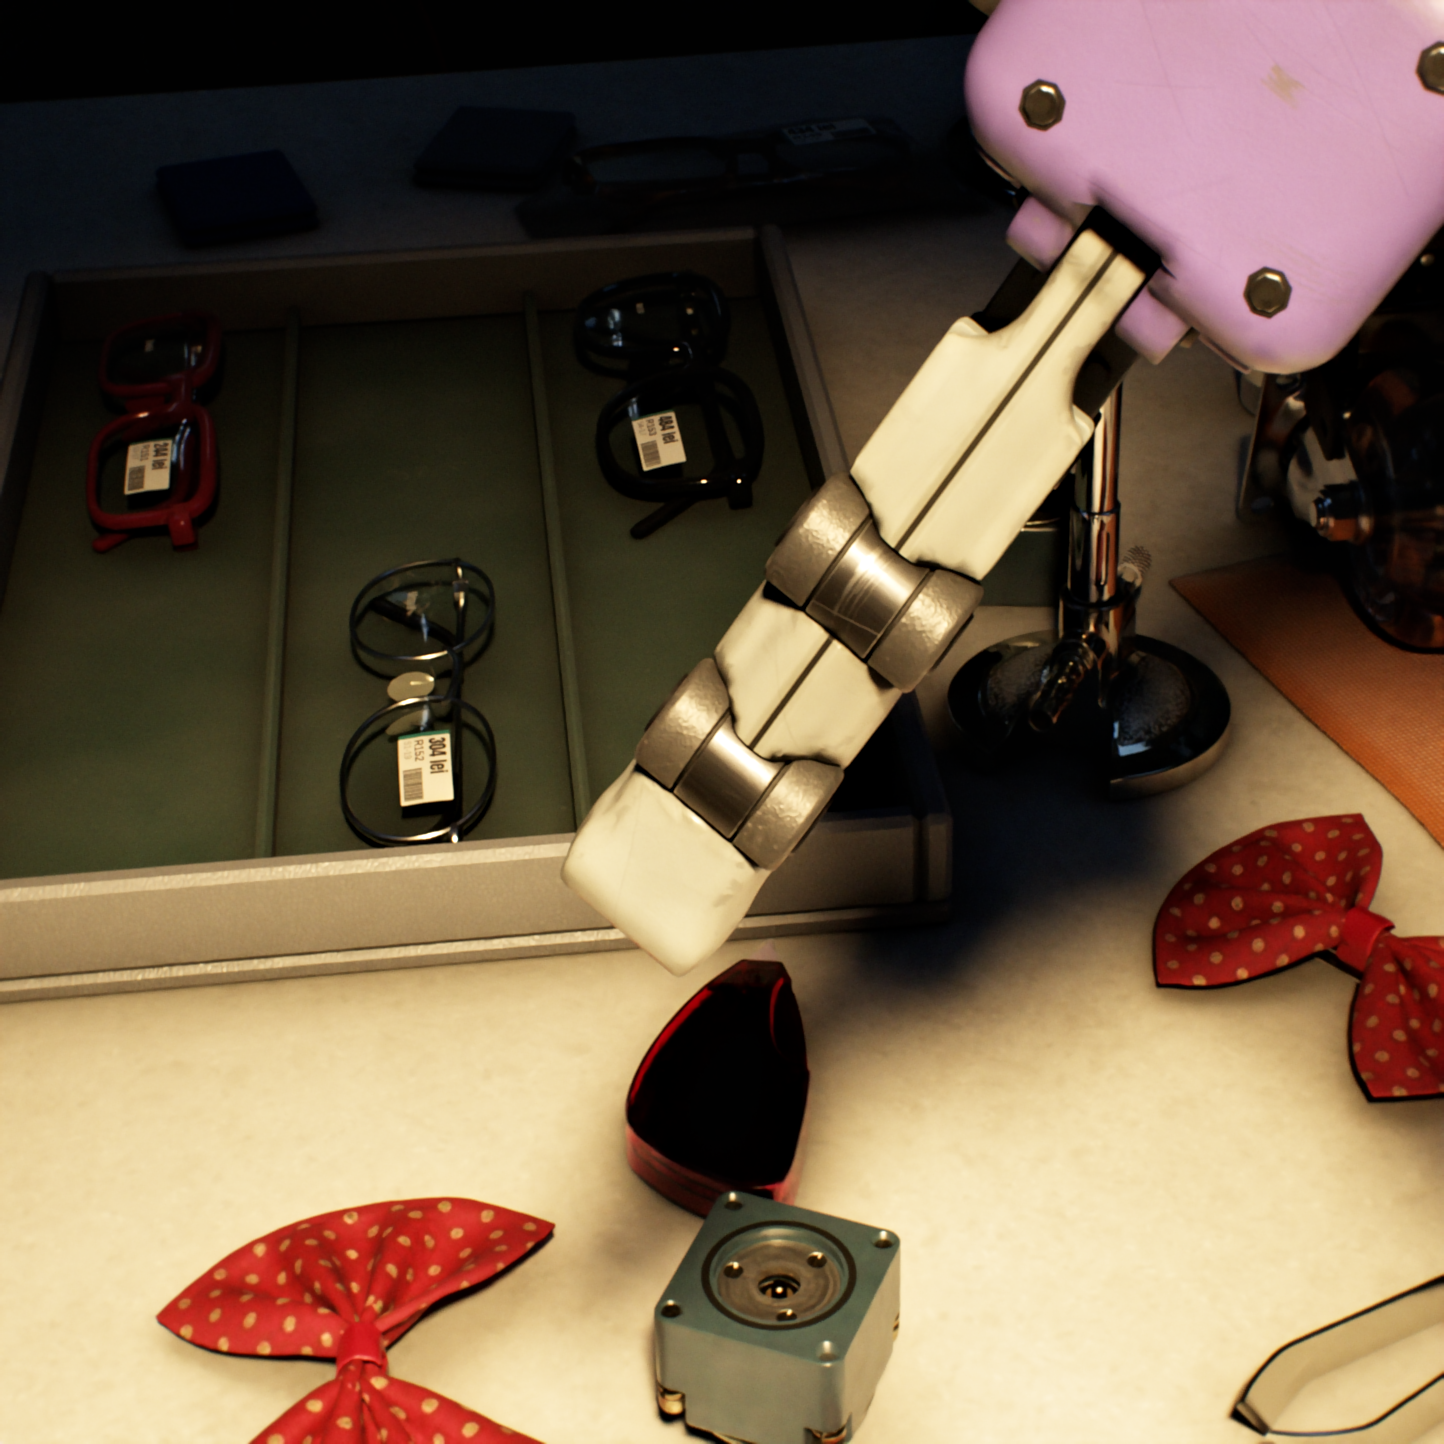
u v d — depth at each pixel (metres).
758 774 0.306
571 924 0.716
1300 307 0.271
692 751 0.306
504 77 1.235
